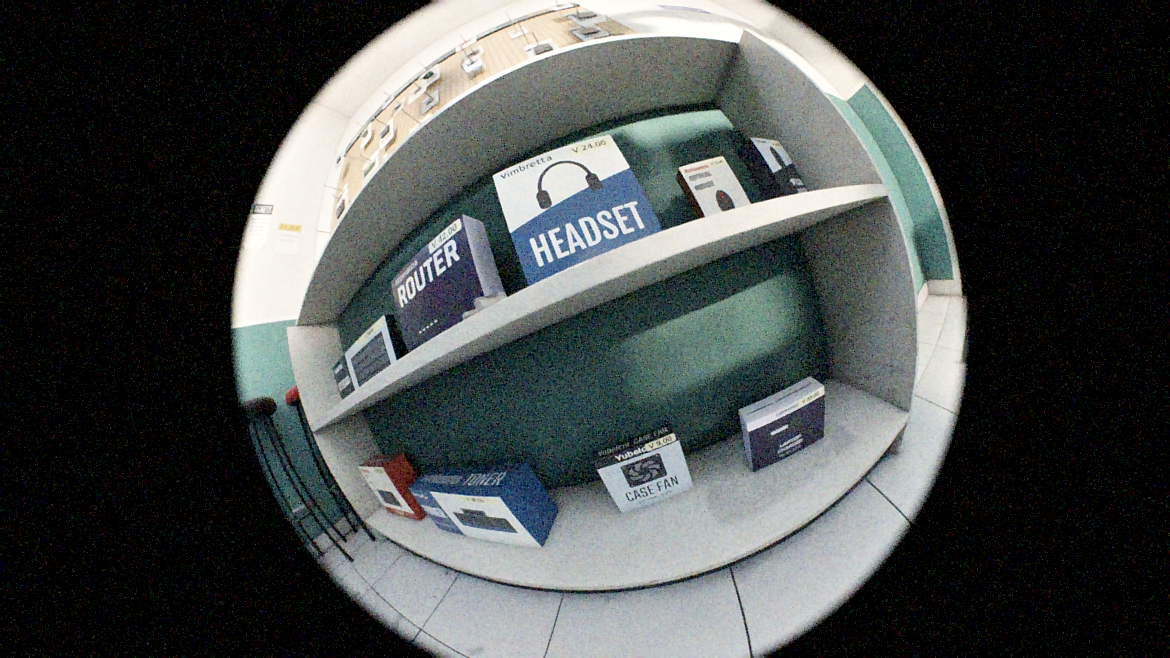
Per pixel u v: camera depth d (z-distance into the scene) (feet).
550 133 1.252
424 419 1.678
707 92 1.033
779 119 0.737
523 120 1.031
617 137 1.300
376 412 1.797
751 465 0.990
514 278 1.462
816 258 1.117
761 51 0.366
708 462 1.262
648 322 1.401
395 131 1.408
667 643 0.278
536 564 0.812
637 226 0.924
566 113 1.098
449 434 1.654
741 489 0.909
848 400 0.917
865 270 0.694
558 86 0.835
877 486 0.388
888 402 0.587
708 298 1.349
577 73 0.764
